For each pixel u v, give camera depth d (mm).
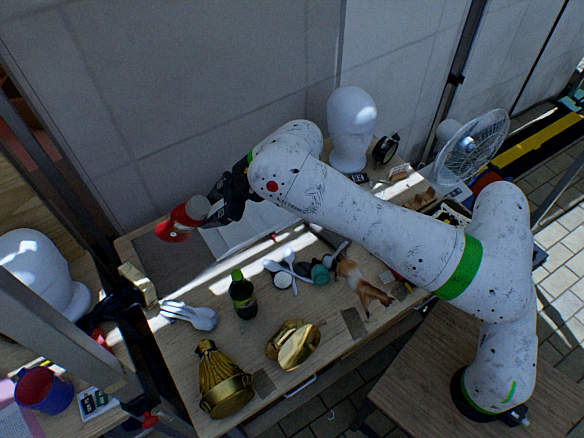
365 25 1323
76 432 918
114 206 1266
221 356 978
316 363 1025
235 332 1081
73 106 976
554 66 2294
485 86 2039
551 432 1055
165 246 1252
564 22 1997
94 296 1124
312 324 995
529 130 2543
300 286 1156
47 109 946
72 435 914
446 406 1106
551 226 2137
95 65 938
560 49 2180
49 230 1070
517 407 1034
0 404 947
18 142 1559
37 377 942
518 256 681
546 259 2019
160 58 1016
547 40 2045
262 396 982
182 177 1345
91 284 1147
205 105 1193
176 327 1094
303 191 651
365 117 1201
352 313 1102
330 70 1380
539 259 1977
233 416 957
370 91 1581
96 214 1755
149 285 1068
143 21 930
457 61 1765
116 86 1003
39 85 899
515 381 905
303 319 1096
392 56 1509
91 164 1116
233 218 869
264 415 1479
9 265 867
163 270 1201
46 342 472
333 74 1401
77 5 832
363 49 1396
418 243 652
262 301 1132
